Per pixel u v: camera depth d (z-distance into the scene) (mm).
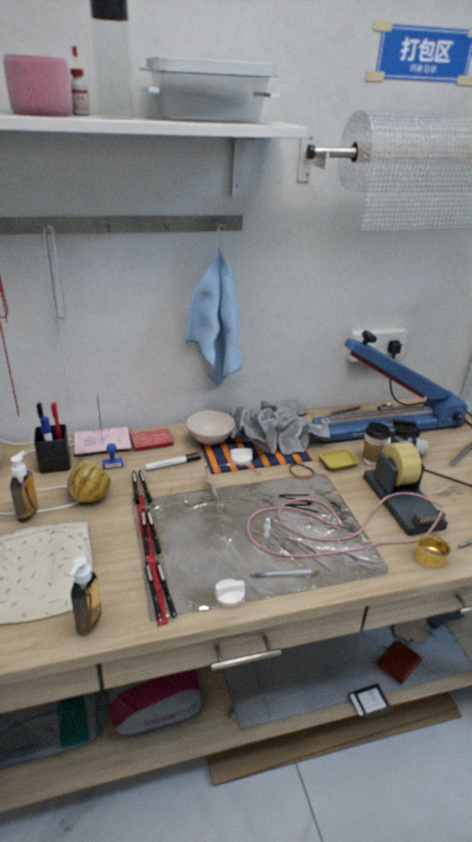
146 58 1047
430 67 1261
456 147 1178
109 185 1208
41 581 1031
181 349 1460
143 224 1264
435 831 1370
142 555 1110
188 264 1346
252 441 1403
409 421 1434
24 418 1442
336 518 1227
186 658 1027
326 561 1118
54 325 1335
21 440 1473
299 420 1481
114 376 1448
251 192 1297
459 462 1445
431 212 1243
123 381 1463
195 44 1117
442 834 1365
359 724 1571
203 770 1465
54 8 1030
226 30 1119
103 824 1352
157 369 1472
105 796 1404
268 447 1383
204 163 1237
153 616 985
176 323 1418
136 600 1014
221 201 1289
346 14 1163
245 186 1287
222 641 1030
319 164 1212
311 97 1226
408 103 1290
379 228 1229
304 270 1437
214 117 1109
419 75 1263
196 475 1349
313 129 1262
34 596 995
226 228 1320
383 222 1224
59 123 955
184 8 1082
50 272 1237
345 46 1193
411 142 1153
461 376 1780
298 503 1273
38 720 1353
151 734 1344
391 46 1216
